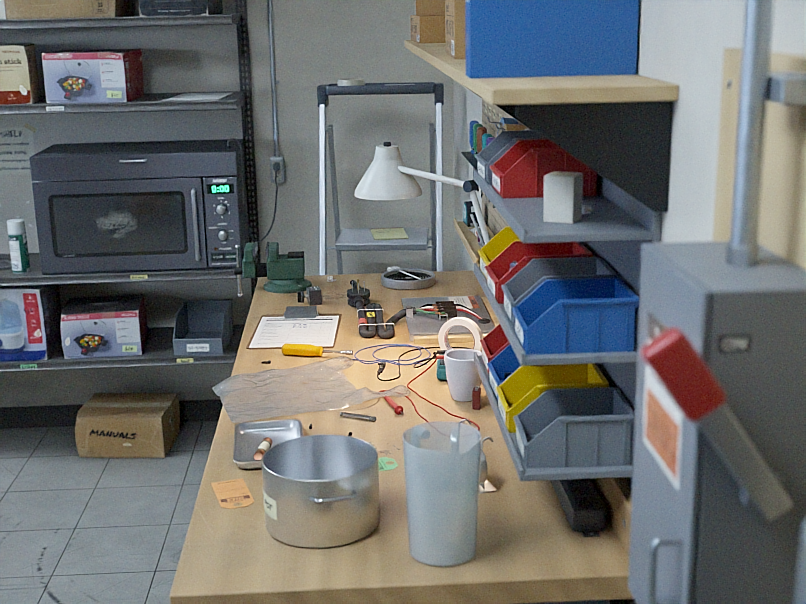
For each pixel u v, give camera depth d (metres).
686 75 1.483
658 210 1.583
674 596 1.122
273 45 4.402
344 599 1.682
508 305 1.866
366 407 2.418
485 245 2.206
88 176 4.085
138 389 4.766
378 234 4.149
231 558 1.771
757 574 1.080
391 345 2.849
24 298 4.201
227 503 1.965
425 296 3.313
